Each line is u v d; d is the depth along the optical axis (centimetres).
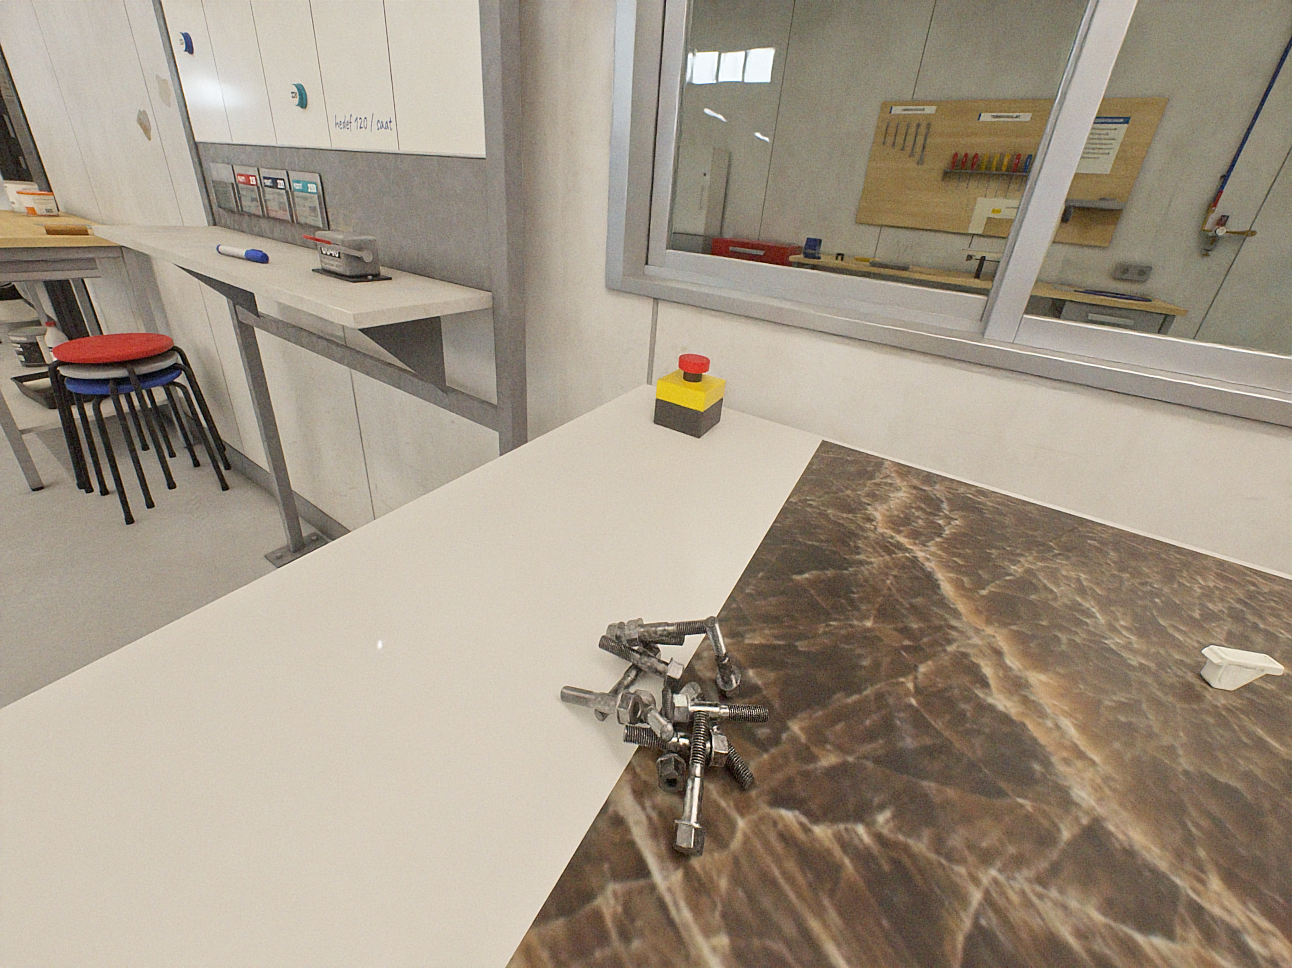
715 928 19.0
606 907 19.3
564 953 18.0
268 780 22.4
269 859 19.9
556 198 82.6
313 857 20.1
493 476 47.7
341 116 88.8
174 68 117.3
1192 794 25.4
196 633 29.1
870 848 21.9
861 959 18.6
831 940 19.0
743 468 53.6
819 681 29.6
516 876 20.1
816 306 68.5
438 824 21.5
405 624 30.9
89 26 167.6
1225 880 22.0
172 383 182.6
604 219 78.6
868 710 28.1
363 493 155.6
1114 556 44.2
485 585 34.6
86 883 18.8
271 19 91.8
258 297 156.3
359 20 79.3
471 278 82.7
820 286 69.8
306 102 92.9
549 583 35.3
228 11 98.8
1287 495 46.5
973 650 32.8
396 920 18.6
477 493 44.8
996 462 58.7
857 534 43.9
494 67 67.1
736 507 46.4
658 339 79.6
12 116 376.7
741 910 19.6
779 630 32.9
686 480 50.2
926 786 24.6
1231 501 48.7
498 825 21.6
